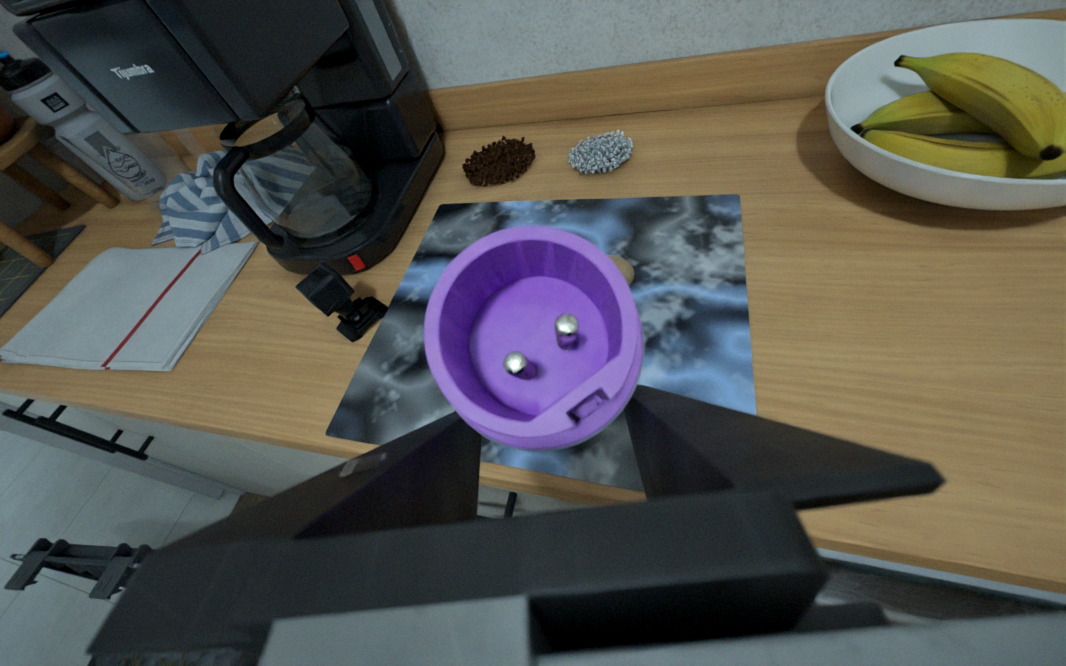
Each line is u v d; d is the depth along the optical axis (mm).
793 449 52
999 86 341
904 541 256
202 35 300
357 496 63
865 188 419
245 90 332
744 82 523
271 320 504
